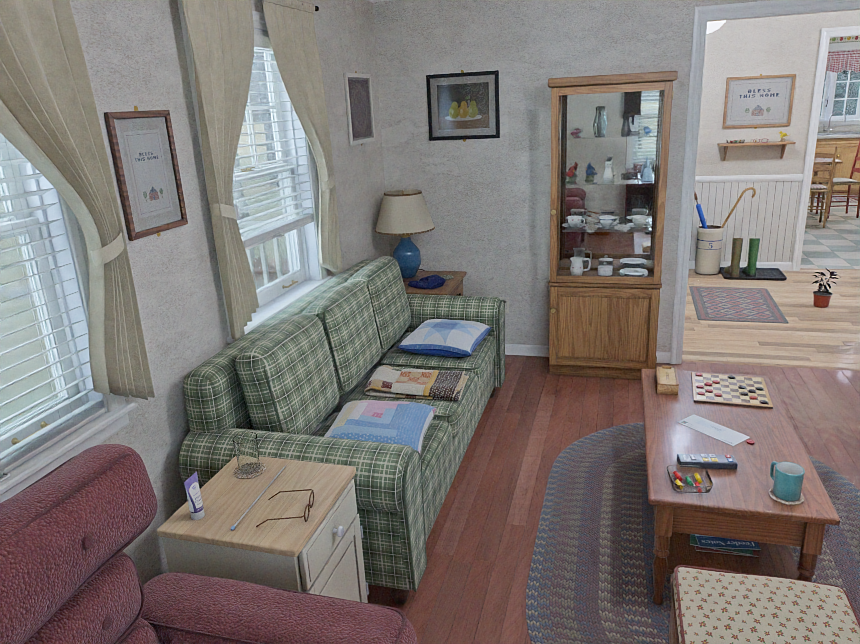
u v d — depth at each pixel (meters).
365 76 3.987
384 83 4.232
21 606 1.081
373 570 2.274
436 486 2.625
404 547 2.198
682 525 2.174
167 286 2.334
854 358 4.214
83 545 1.210
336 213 3.493
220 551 1.789
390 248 4.581
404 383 2.991
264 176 3.094
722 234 6.152
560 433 3.476
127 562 1.374
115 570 1.337
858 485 2.897
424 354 3.461
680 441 2.453
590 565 2.488
